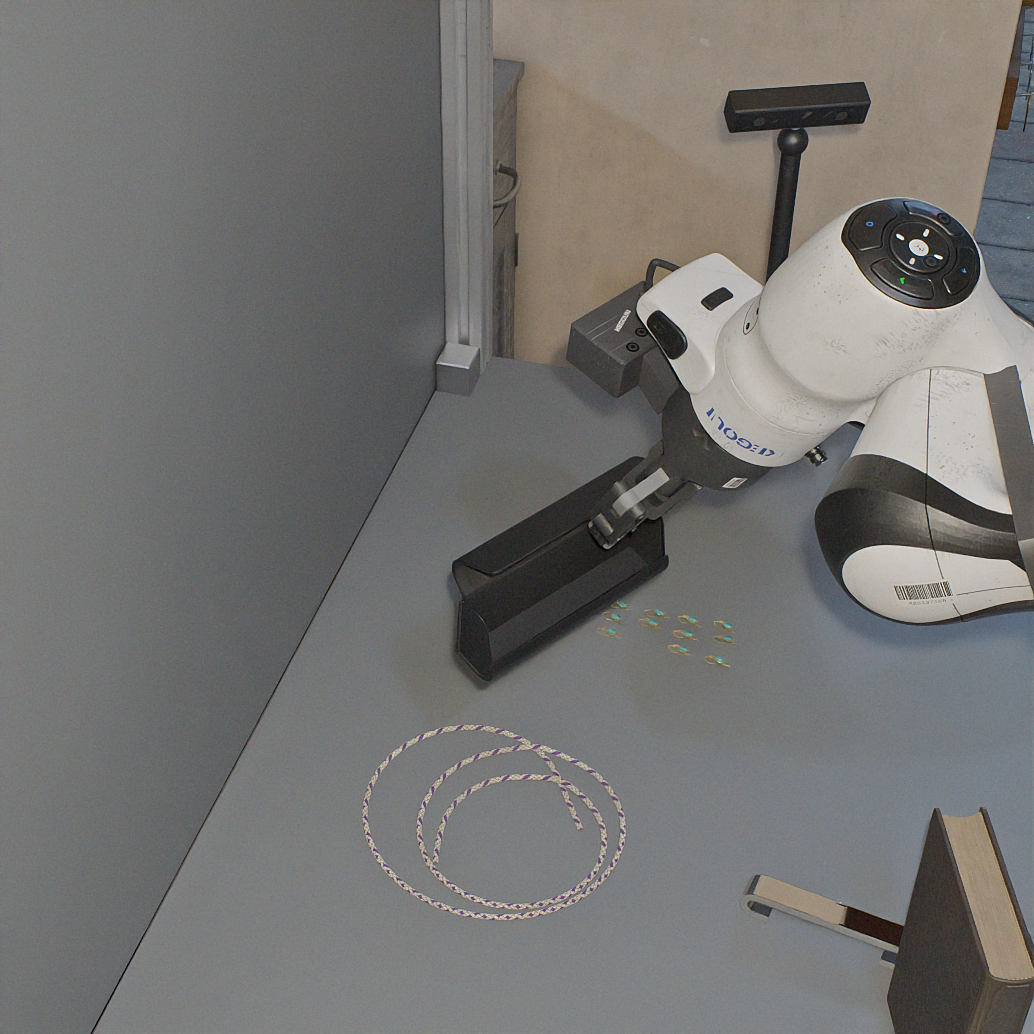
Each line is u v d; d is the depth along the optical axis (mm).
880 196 2149
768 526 1573
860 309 844
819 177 2155
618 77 2144
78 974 1107
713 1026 1155
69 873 1066
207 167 1086
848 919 1194
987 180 3727
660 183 2219
